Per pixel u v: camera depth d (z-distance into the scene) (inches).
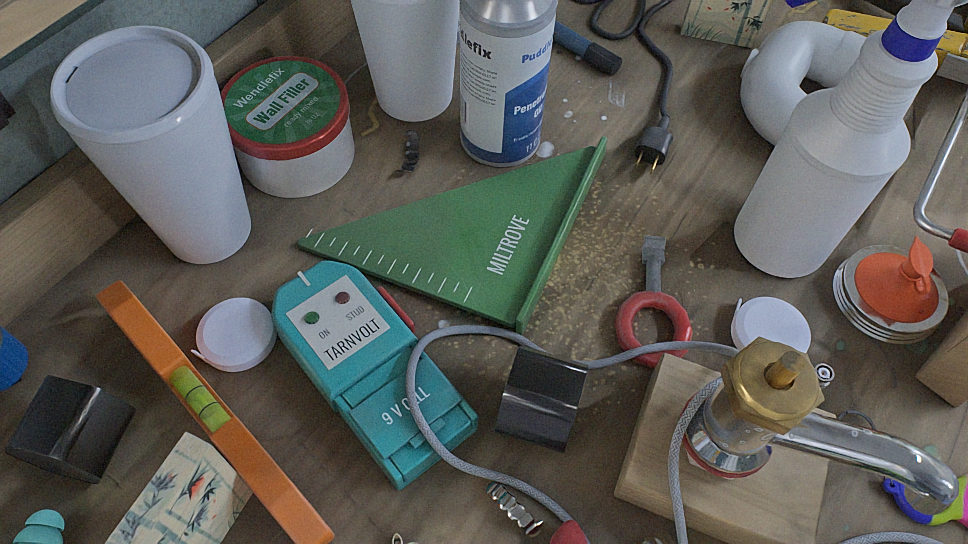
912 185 23.25
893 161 17.17
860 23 25.48
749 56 24.26
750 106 23.48
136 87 16.51
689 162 23.53
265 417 18.82
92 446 16.72
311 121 20.96
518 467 18.30
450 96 24.34
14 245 18.83
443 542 17.34
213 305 20.47
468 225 21.54
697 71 25.68
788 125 18.35
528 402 17.00
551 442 17.31
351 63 25.50
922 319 20.03
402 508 17.72
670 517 17.51
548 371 17.34
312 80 21.80
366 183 22.80
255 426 18.69
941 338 20.45
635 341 19.68
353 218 22.10
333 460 18.29
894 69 15.43
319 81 21.78
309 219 22.05
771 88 22.97
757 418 13.94
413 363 18.16
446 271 20.70
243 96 21.40
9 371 18.04
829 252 20.41
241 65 22.46
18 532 17.24
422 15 20.13
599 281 21.15
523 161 23.33
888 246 21.30
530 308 19.91
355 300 19.29
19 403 18.87
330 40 25.52
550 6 18.96
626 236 21.99
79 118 16.16
